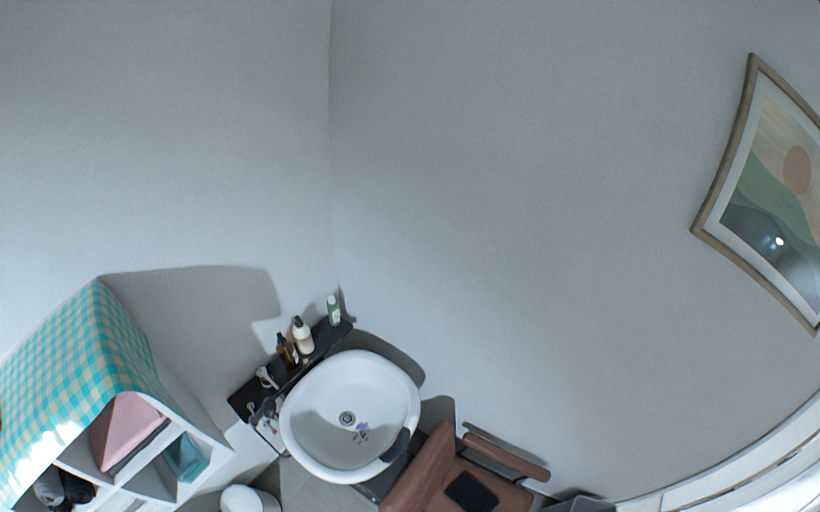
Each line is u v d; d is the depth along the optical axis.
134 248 0.417
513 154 0.532
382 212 0.838
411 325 1.050
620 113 0.360
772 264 0.223
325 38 0.589
